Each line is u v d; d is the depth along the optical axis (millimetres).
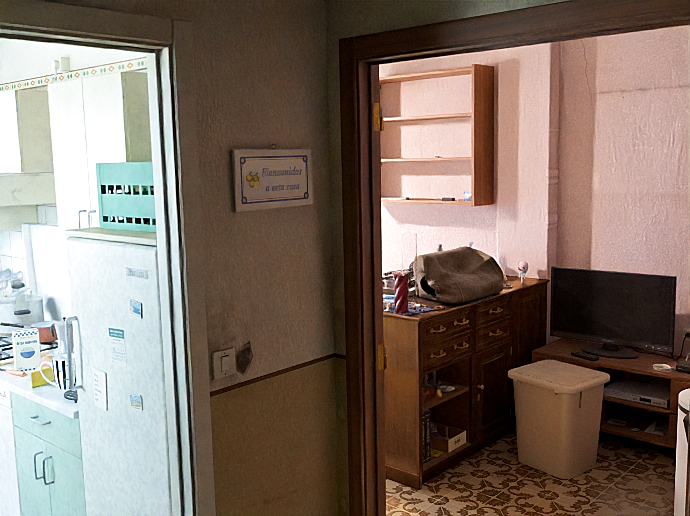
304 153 2307
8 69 3899
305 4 2285
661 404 4073
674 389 3970
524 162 4767
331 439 2529
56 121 2954
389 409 3912
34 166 3259
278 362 2313
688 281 4283
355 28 2282
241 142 2136
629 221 4474
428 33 2089
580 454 3952
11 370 3077
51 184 3325
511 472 4019
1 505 3160
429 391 3935
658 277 4176
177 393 2083
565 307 4548
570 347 4590
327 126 2399
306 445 2437
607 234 4575
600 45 4469
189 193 1997
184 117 1966
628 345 4330
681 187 4249
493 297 4219
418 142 5458
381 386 2495
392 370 3867
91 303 2394
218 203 2090
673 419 3992
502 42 1968
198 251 2034
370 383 2450
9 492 3084
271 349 2286
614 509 3580
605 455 4214
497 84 4966
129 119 2642
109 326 2333
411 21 2139
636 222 4446
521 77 4713
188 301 2021
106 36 1785
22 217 3805
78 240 2408
